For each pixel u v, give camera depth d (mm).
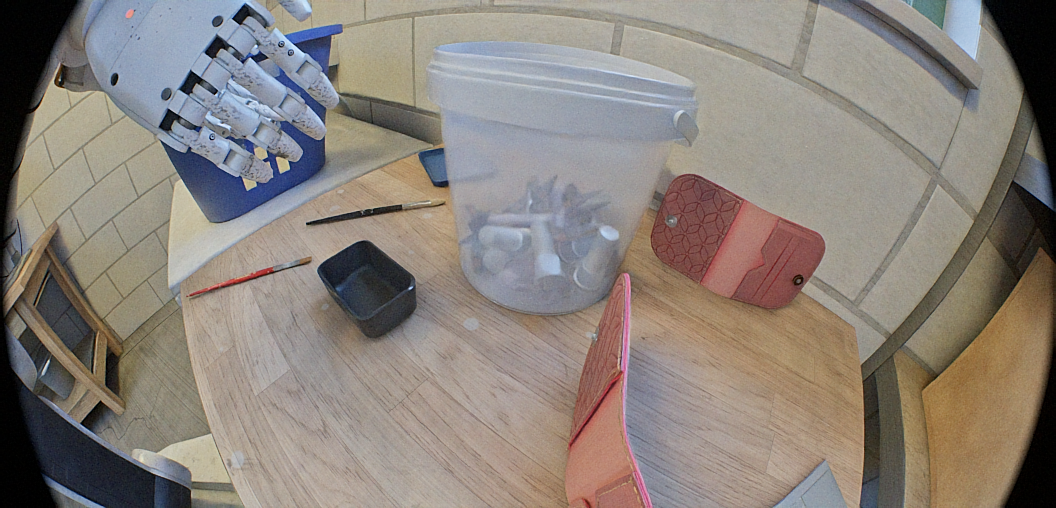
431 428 196
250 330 224
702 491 170
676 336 273
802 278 264
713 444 197
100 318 625
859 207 242
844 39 161
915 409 169
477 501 164
